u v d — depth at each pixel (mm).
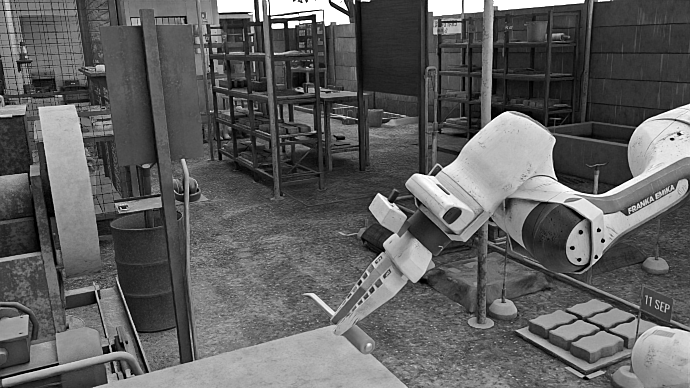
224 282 3853
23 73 10115
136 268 3120
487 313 3290
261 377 1256
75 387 1500
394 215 738
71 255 1895
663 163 771
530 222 737
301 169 6538
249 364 1309
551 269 742
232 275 3964
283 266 4090
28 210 1993
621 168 5786
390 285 759
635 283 3606
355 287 832
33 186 1929
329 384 1221
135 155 2507
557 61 7864
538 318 3037
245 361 1322
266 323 3269
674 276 3687
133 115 2469
